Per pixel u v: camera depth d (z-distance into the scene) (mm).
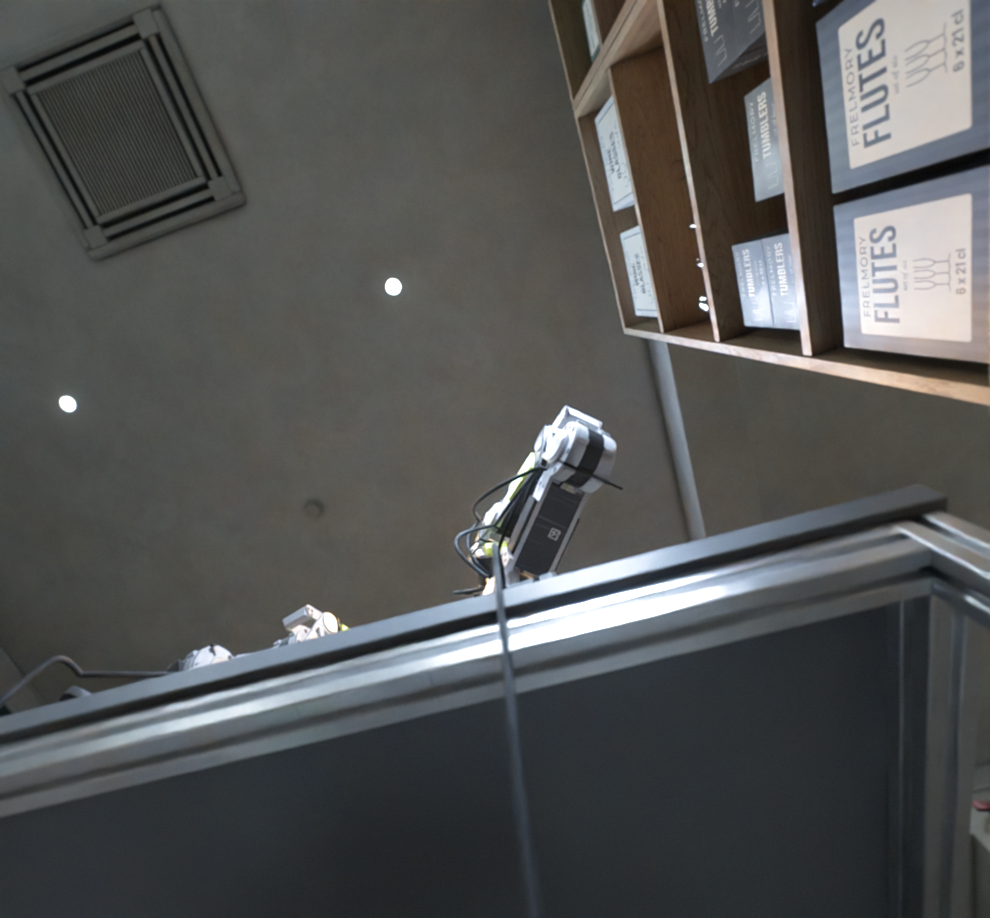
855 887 605
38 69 2115
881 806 561
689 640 422
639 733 517
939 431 2778
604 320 2538
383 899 590
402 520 2869
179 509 2812
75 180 2247
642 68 1248
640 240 1456
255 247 2387
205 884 574
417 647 459
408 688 431
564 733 515
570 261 2443
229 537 2876
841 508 465
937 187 552
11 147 2229
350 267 2426
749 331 1130
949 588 394
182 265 2404
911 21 522
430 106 2220
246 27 2111
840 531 447
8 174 2263
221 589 2985
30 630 3043
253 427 2671
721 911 614
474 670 426
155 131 2197
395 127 2243
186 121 2189
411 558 2951
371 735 509
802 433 2761
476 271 2447
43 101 2151
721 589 420
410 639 472
